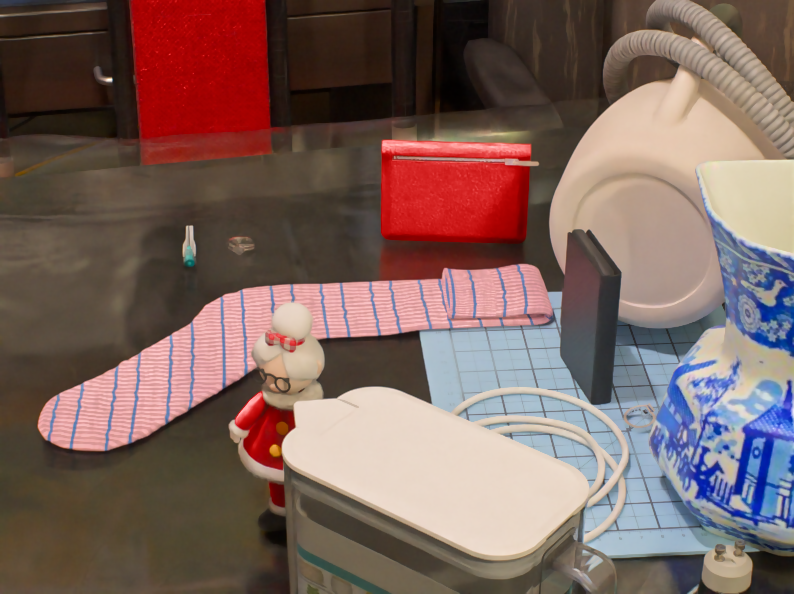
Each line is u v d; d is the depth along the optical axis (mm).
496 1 1932
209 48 1876
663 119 1268
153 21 1853
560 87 1957
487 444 1017
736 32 1372
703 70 1273
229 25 1871
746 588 1048
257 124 1919
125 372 1283
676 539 1141
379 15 2014
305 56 2020
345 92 2505
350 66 2037
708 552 1054
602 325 1228
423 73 2062
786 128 1256
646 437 1230
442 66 2211
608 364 1245
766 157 1288
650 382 1285
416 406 1047
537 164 1404
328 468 997
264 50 1890
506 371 1294
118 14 1846
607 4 1974
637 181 1259
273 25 1886
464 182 1418
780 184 1135
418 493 980
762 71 1274
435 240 1450
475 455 1008
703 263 1264
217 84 1893
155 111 1891
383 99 2256
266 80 1904
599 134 1291
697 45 1283
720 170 1141
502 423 1242
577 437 1222
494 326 1343
